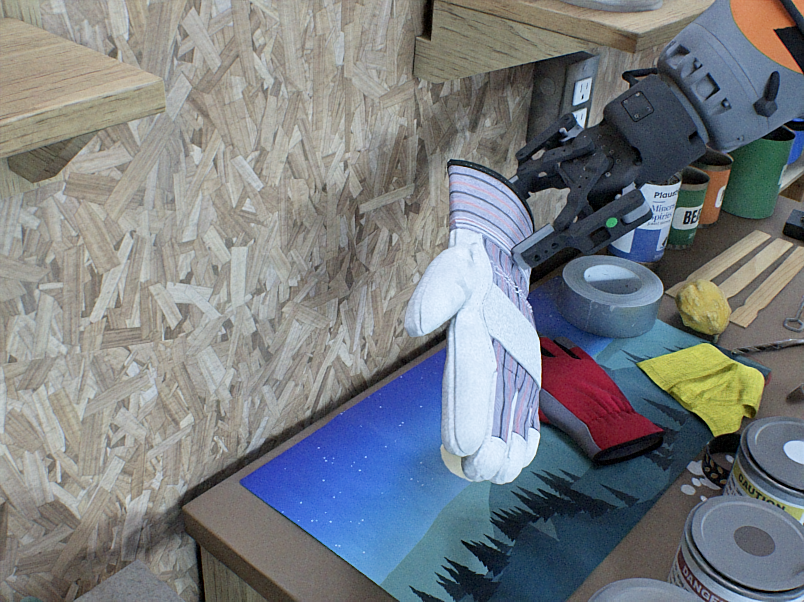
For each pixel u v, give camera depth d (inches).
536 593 31.41
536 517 34.51
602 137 27.88
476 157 41.73
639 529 34.42
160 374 31.46
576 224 26.20
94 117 17.55
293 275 34.94
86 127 17.50
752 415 40.70
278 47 29.64
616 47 29.33
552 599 31.23
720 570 26.35
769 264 53.19
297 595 30.76
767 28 24.65
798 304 49.69
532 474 36.55
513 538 33.55
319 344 38.06
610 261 48.22
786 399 42.10
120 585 28.18
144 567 28.86
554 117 42.84
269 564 31.84
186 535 36.20
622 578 32.30
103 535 32.42
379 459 36.73
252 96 29.63
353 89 33.33
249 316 33.90
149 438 32.30
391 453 37.03
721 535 27.64
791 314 48.73
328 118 32.91
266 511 34.00
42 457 28.76
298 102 31.39
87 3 23.73
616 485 36.34
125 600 27.70
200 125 28.43
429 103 37.29
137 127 26.60
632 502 35.56
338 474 35.86
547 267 52.38
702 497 36.08
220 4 27.13
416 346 44.37
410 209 39.29
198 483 35.48
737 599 26.18
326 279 36.66
